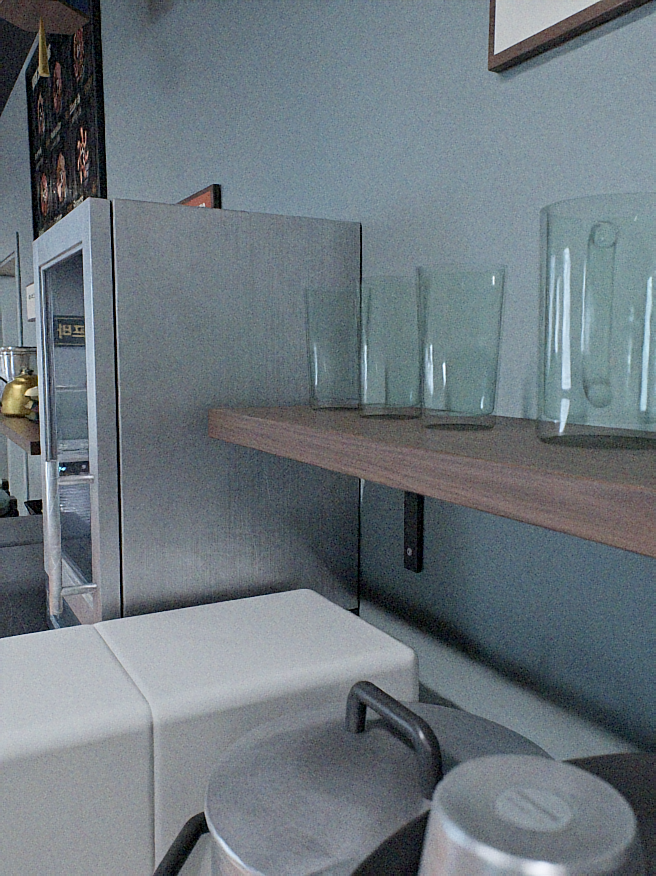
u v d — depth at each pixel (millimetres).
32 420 2018
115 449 767
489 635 719
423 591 808
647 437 509
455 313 740
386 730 532
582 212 600
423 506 801
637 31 551
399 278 819
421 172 777
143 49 1573
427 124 765
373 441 496
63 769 541
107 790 557
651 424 554
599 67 581
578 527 348
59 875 546
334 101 921
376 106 843
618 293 573
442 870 197
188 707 583
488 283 697
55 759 537
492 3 657
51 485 754
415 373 802
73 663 647
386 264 840
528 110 645
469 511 736
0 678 619
